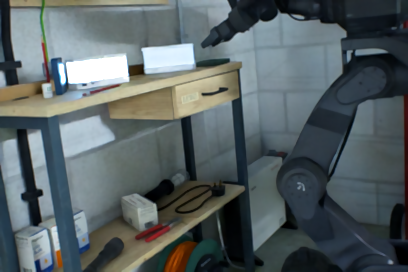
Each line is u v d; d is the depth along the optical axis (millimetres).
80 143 1561
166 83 1398
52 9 1454
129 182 1768
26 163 1352
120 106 1562
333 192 2542
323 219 1410
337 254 1458
